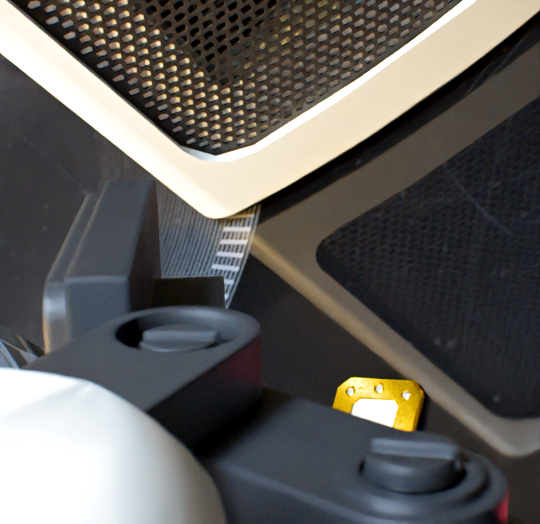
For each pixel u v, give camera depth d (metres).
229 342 0.090
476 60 0.340
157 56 0.309
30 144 0.427
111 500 0.051
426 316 0.320
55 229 0.403
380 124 0.345
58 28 0.294
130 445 0.058
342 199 0.349
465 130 0.338
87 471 0.053
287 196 0.360
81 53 0.303
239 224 0.365
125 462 0.055
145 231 0.118
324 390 0.326
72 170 0.411
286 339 0.339
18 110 0.438
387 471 0.078
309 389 0.329
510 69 0.339
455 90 0.345
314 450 0.085
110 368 0.086
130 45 0.304
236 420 0.091
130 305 0.099
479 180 0.329
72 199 0.405
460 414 0.304
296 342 0.337
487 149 0.332
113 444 0.057
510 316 0.308
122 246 0.107
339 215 0.347
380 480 0.078
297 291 0.344
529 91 0.333
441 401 0.308
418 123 0.347
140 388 0.082
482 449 0.297
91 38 0.299
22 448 0.055
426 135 0.344
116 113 0.317
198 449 0.086
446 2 0.324
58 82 0.306
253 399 0.092
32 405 0.061
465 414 0.303
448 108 0.344
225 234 0.366
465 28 0.329
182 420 0.083
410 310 0.323
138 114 0.319
